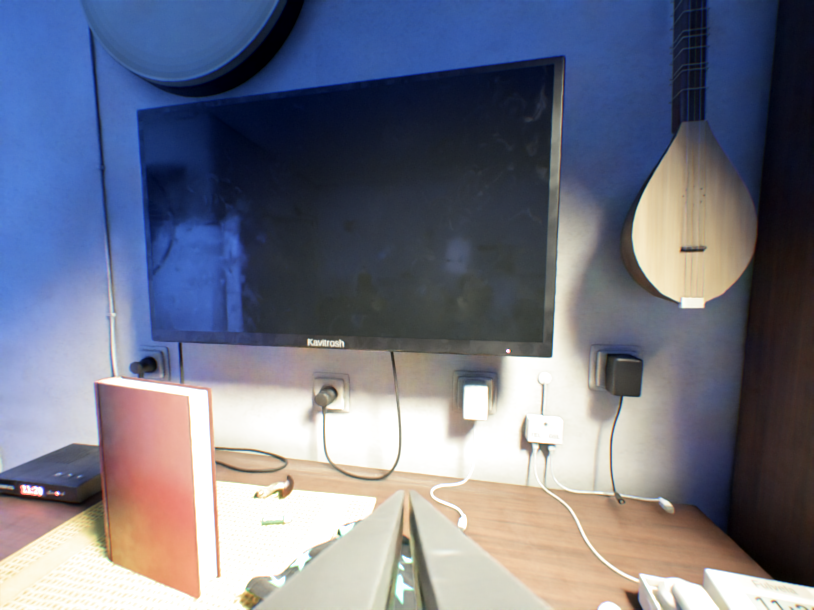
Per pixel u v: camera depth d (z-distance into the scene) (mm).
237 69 618
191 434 352
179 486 360
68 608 356
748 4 483
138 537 392
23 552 431
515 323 485
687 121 427
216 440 740
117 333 769
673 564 418
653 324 545
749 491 492
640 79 518
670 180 430
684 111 429
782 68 453
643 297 544
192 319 597
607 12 519
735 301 519
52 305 801
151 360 734
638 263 438
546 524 488
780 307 449
